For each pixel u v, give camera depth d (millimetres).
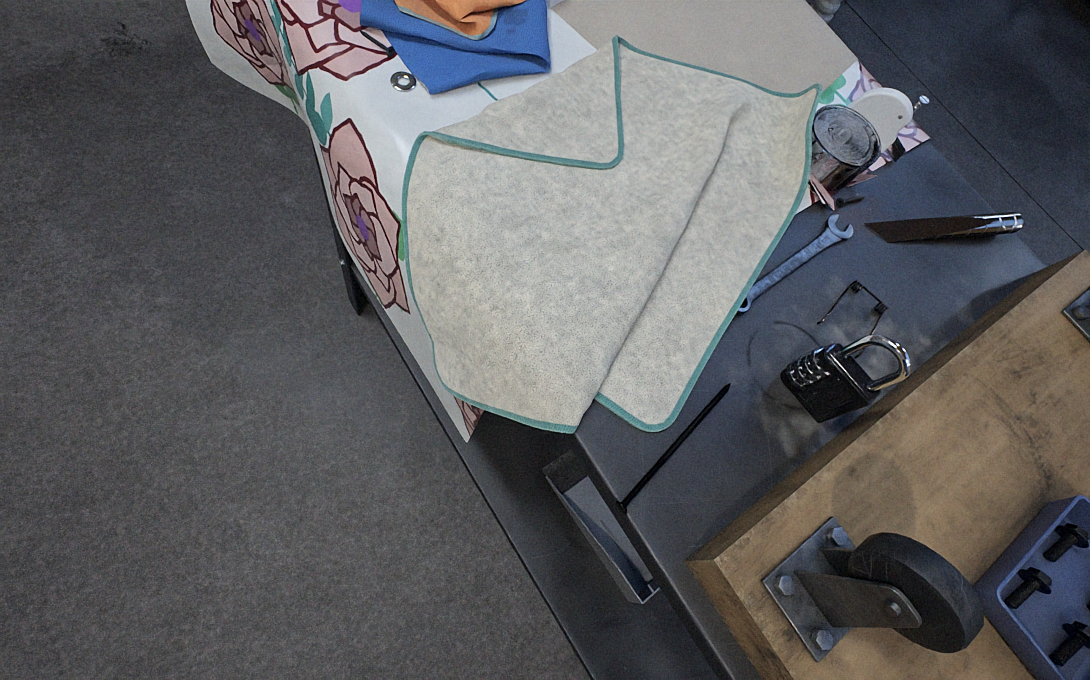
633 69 464
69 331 906
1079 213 1590
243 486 876
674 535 329
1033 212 1551
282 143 1122
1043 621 316
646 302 372
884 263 448
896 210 474
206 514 851
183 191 1038
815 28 533
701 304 390
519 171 397
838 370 340
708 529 334
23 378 867
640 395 355
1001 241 487
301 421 932
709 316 387
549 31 463
